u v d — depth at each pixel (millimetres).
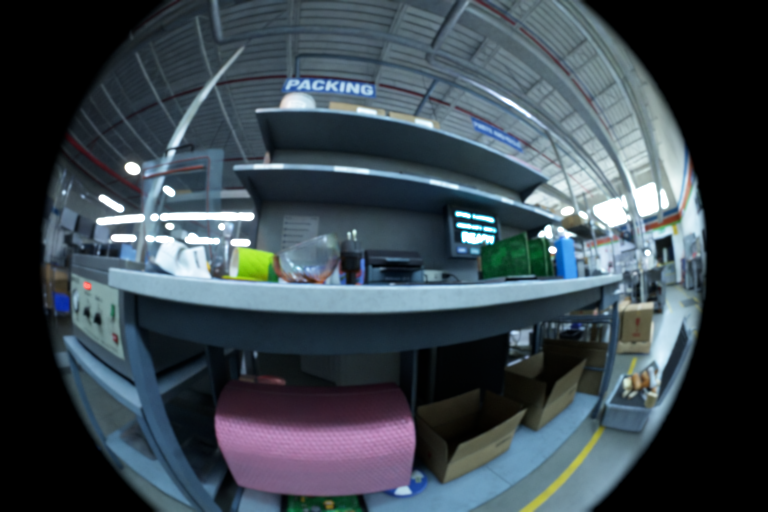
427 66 3149
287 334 242
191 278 190
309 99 827
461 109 3990
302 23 1940
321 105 4399
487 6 1094
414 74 3426
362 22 2090
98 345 142
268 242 901
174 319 201
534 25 1100
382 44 2651
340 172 717
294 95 782
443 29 948
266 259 442
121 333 195
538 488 243
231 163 6310
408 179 770
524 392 694
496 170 1122
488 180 1257
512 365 897
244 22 1463
